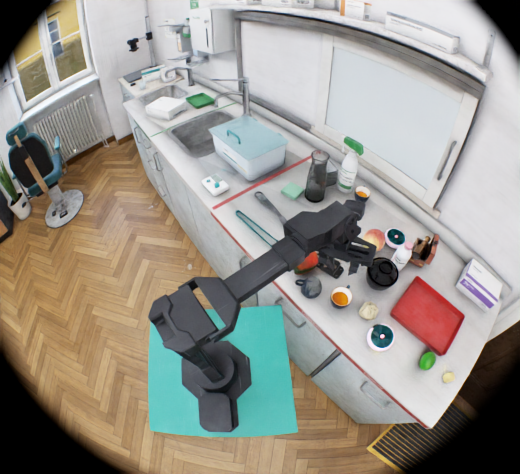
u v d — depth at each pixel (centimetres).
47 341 137.3
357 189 108.0
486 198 70.8
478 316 69.8
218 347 73.7
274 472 94.4
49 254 192.6
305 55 108.7
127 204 234.4
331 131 118.9
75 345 140.9
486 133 61.1
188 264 193.2
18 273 174.0
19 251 191.4
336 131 116.4
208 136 169.1
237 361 70.8
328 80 104.1
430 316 73.3
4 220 192.9
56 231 211.2
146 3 208.8
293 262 43.0
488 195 69.6
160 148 136.4
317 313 77.9
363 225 100.6
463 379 55.3
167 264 192.7
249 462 99.7
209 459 99.7
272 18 105.1
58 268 183.6
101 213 227.0
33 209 232.0
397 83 80.0
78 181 260.7
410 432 102.0
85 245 201.7
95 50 209.2
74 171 274.2
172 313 37.5
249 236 97.8
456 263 86.4
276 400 63.1
